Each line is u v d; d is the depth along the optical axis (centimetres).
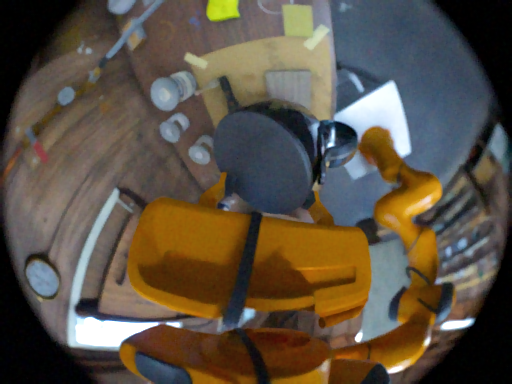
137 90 32.8
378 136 41.8
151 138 43.7
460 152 57.9
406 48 34.1
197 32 20.8
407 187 26.5
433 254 15.4
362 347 9.2
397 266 87.6
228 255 8.2
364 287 7.7
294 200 12.0
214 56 26.5
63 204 13.4
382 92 33.0
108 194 28.2
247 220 10.0
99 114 21.9
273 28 19.6
